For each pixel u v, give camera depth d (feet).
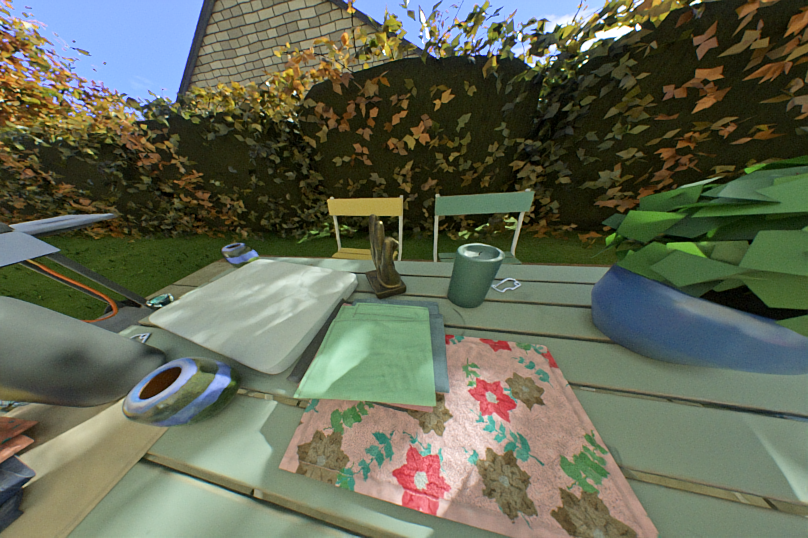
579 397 0.693
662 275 0.534
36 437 0.713
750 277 0.445
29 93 16.550
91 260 7.429
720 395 0.666
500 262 0.853
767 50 2.783
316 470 0.574
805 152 3.609
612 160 4.169
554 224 5.641
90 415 0.766
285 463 0.592
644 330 0.688
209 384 0.665
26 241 2.367
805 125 3.330
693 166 3.954
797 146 3.548
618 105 3.435
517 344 0.883
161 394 0.577
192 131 5.229
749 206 0.443
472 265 0.872
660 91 3.380
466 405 0.689
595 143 4.041
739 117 3.372
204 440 0.668
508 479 0.528
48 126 6.023
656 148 3.878
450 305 1.155
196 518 0.518
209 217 7.762
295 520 0.503
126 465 0.624
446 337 0.945
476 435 0.615
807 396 0.646
